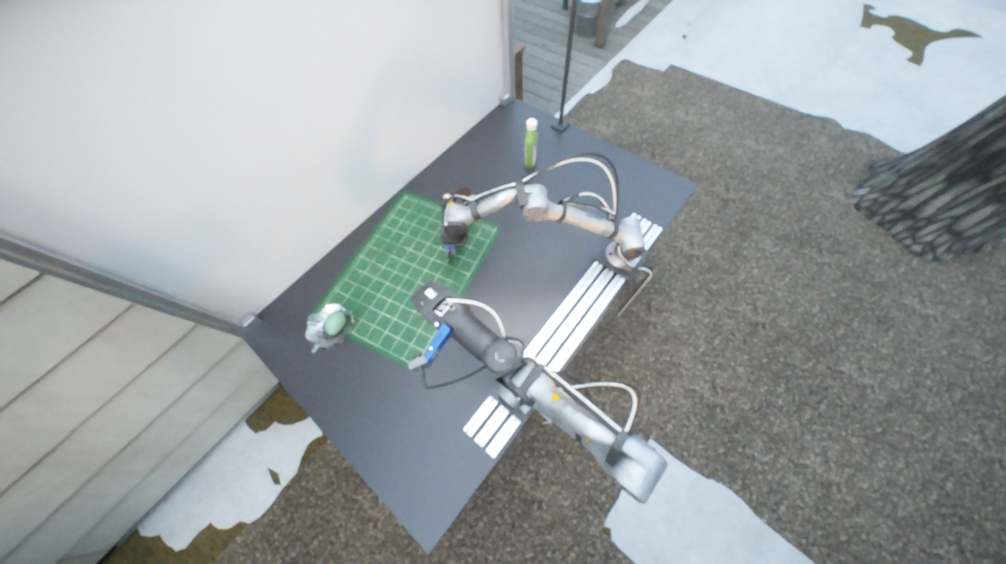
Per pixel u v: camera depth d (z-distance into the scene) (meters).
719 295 1.791
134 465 1.304
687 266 1.878
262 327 1.046
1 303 0.771
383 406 0.918
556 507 1.422
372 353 0.986
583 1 2.666
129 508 1.403
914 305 1.700
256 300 1.037
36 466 1.025
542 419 1.579
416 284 1.075
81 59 0.516
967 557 1.257
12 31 0.454
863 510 1.345
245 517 1.481
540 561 1.344
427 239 1.149
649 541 1.352
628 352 1.690
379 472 0.847
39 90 0.501
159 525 1.484
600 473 1.467
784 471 1.424
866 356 1.606
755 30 2.567
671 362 1.655
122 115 0.587
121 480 1.293
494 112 1.417
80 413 1.036
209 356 1.302
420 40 0.971
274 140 0.814
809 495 1.381
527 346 0.966
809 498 1.377
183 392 1.294
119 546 1.459
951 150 1.615
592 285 1.037
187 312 0.856
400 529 1.422
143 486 1.402
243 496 1.517
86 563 1.370
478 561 1.357
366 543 1.408
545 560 1.345
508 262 1.092
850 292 1.753
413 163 1.240
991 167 1.489
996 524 1.293
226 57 0.655
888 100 2.354
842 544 1.303
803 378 1.582
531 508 1.427
